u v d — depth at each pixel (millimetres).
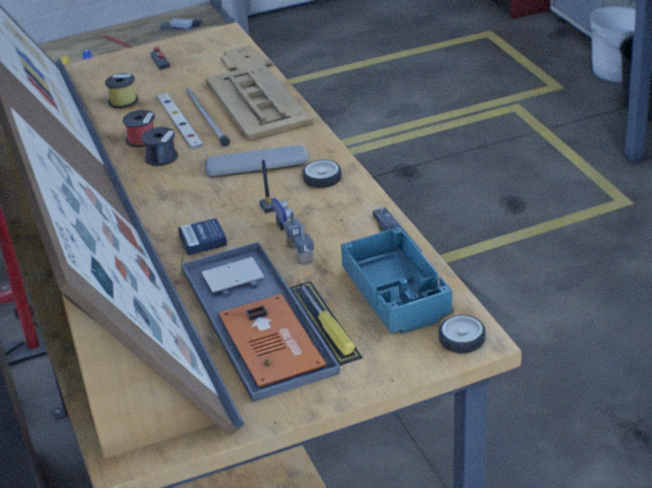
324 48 4326
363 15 4547
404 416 2712
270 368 1557
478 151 3654
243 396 1534
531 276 3113
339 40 4374
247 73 2257
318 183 1929
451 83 4036
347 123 3852
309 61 4246
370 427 2690
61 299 1734
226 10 4525
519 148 3654
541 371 2802
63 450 2686
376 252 1744
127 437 1448
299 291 1707
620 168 3521
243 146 2065
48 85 2082
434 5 4586
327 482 2556
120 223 1764
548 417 2670
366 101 3967
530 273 3124
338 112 3917
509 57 4174
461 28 4396
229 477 2288
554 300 3022
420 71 4124
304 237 1749
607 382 2750
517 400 2726
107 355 1371
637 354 2822
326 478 2566
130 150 2082
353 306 1675
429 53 4237
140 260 1698
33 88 1923
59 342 1650
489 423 2670
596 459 2546
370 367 1565
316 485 2255
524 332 2926
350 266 1695
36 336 2974
